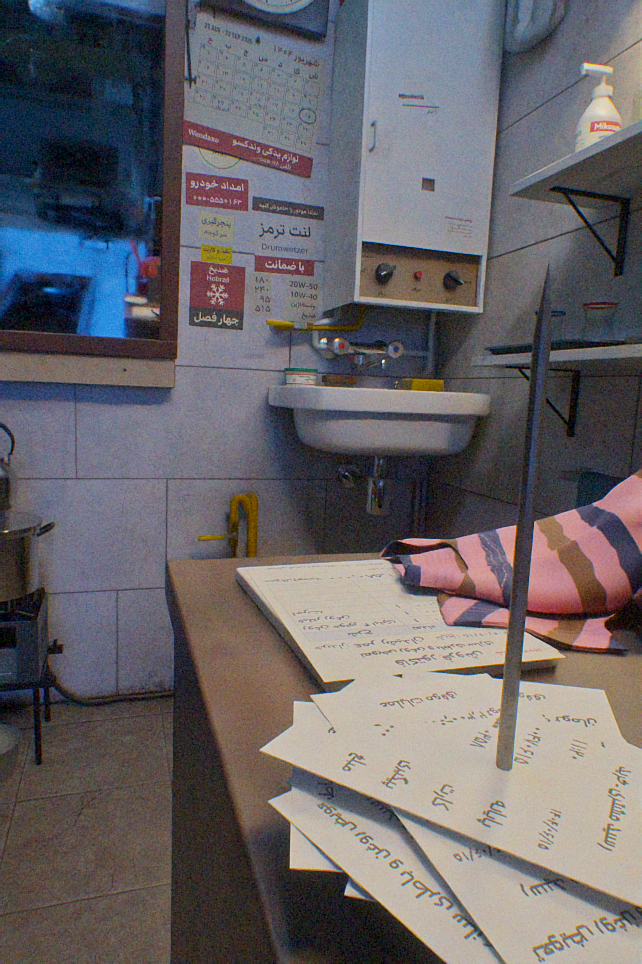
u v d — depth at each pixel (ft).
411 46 4.628
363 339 5.669
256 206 5.219
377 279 4.908
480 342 5.207
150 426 5.221
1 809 3.964
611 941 0.327
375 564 1.220
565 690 0.591
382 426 4.502
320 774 0.435
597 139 3.559
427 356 5.791
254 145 5.129
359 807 0.431
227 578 1.170
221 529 5.526
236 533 5.378
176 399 5.253
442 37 4.688
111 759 4.542
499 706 0.557
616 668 0.843
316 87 5.213
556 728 0.526
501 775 0.450
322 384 5.615
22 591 4.353
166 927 3.151
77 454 5.081
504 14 4.807
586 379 4.031
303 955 0.393
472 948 0.321
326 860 0.384
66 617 5.236
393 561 1.248
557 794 0.432
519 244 4.702
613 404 3.812
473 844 0.387
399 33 4.588
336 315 5.445
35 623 4.295
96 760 4.522
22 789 4.166
